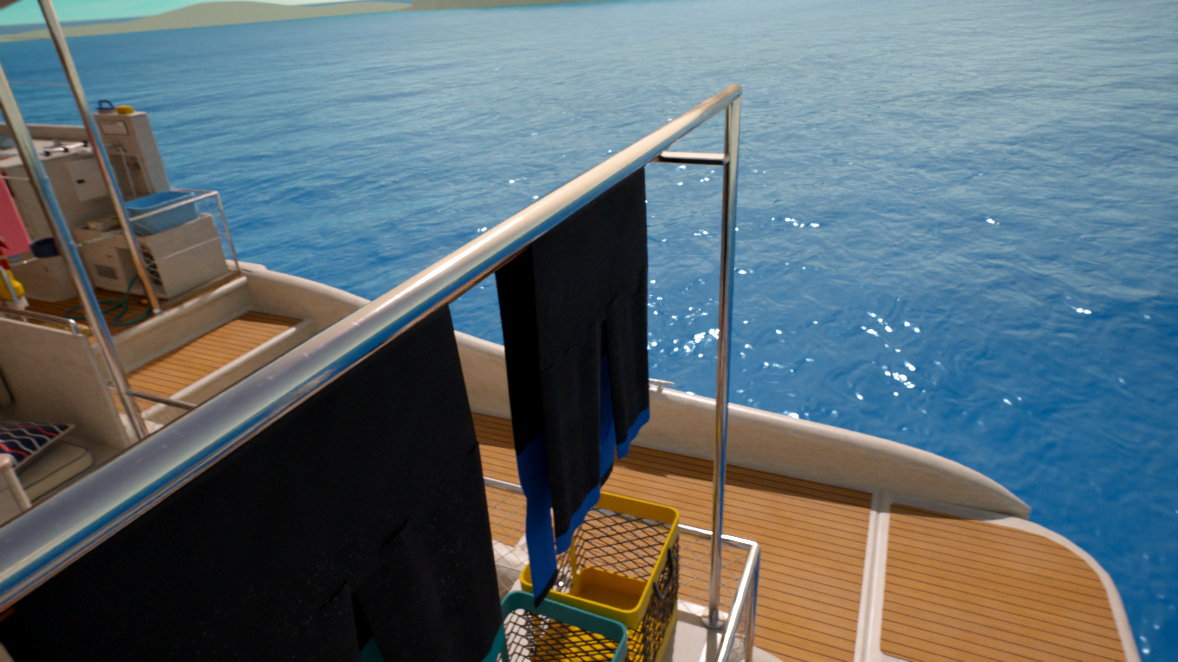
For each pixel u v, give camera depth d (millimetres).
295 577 484
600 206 898
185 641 409
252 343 4697
